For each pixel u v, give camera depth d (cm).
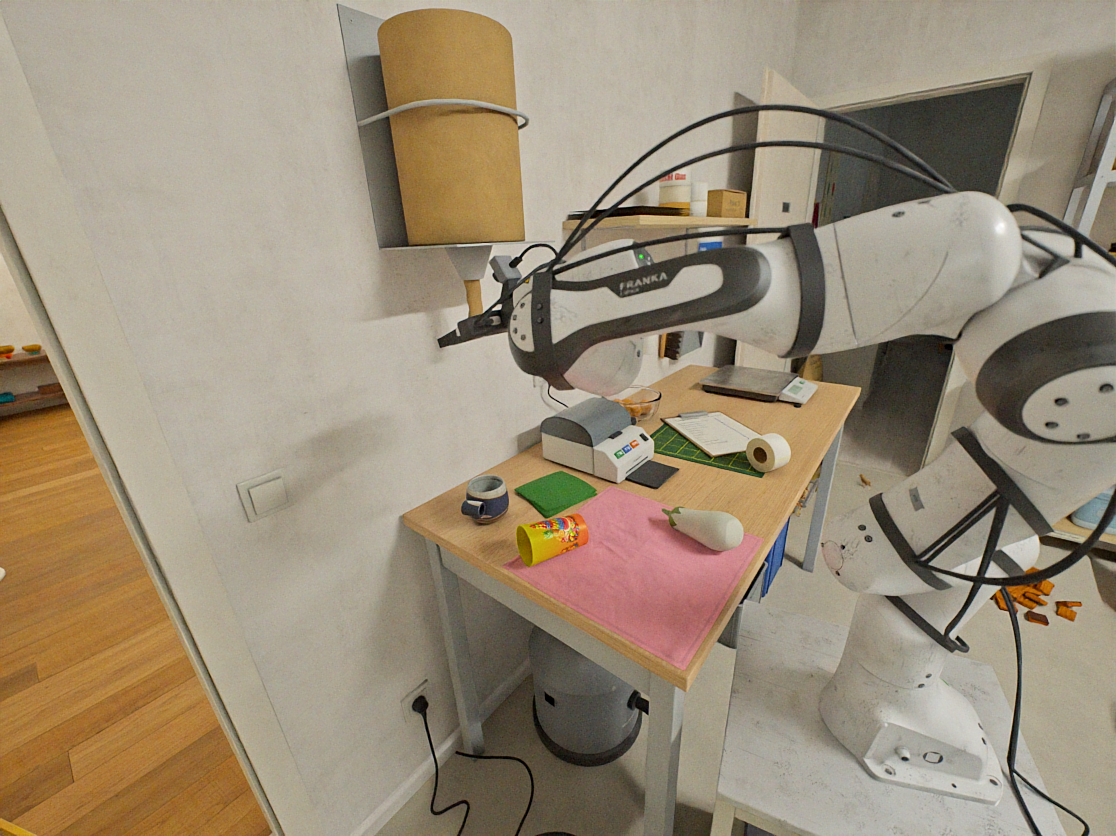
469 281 94.7
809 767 64.2
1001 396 32.5
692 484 114.2
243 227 73.2
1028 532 44.8
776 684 76.4
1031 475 40.8
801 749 66.5
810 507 256.5
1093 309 29.9
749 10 198.9
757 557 87.5
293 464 86.9
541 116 117.8
